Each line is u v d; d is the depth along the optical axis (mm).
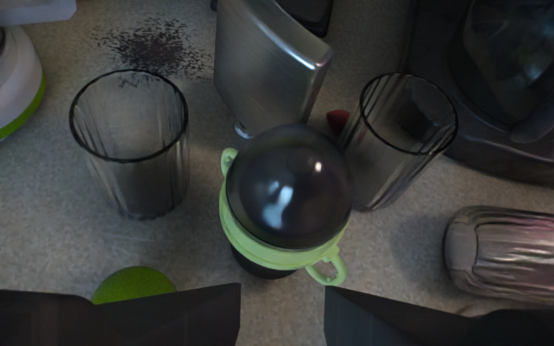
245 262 291
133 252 319
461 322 59
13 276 300
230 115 387
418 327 55
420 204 370
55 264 307
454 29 417
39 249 311
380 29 464
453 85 378
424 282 337
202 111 385
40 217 322
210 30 431
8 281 298
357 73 430
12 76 325
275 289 320
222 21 304
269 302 315
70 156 348
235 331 93
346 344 78
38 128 355
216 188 351
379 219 358
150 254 320
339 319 83
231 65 321
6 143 346
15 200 325
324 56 260
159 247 323
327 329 94
